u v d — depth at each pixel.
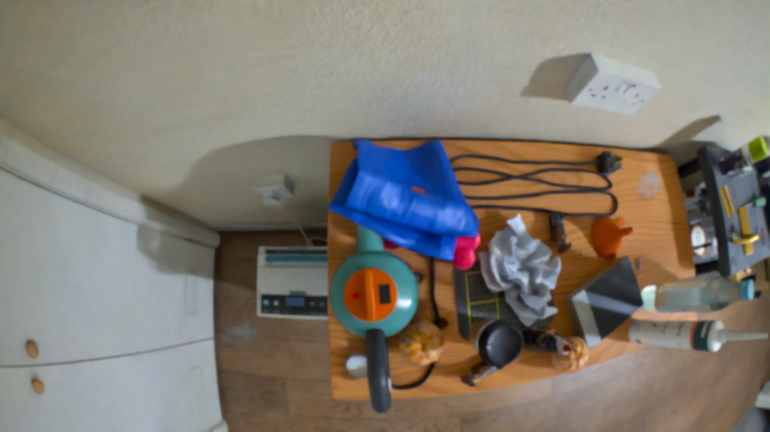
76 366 0.388
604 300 0.427
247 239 1.331
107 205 0.610
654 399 1.082
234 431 1.071
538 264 0.442
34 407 0.182
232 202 0.929
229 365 1.168
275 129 0.506
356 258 0.386
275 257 0.774
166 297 0.888
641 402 1.087
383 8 0.271
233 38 0.283
